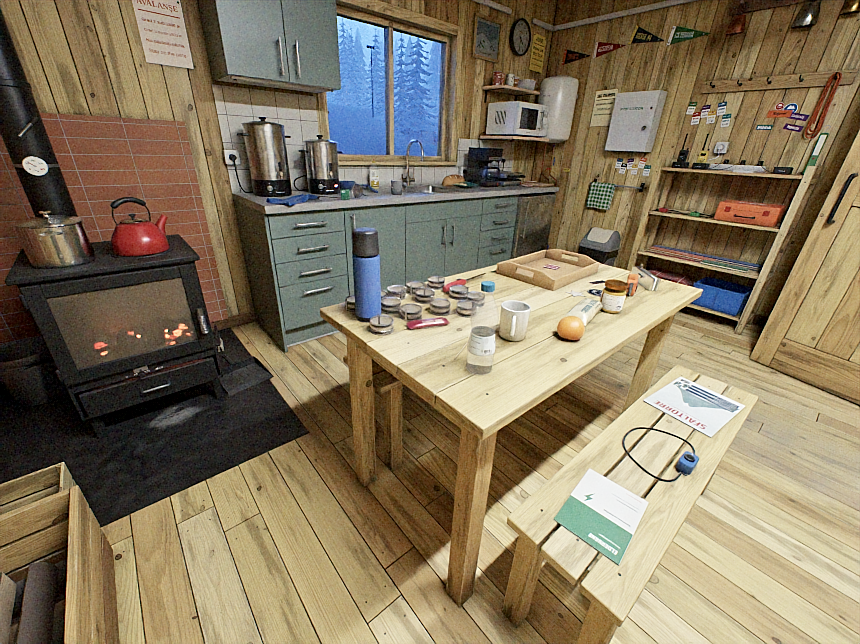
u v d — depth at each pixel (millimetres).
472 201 2941
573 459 1022
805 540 1310
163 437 1641
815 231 2084
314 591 1103
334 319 1089
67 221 1349
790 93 2545
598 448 1063
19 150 1362
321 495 1404
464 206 2903
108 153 1896
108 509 1317
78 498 1010
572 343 1006
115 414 1764
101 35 1757
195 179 2172
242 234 2402
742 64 2688
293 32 1982
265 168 2163
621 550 788
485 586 1133
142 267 1466
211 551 1199
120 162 1937
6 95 1296
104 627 890
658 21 2994
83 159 1846
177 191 2137
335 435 1695
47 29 1648
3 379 1704
